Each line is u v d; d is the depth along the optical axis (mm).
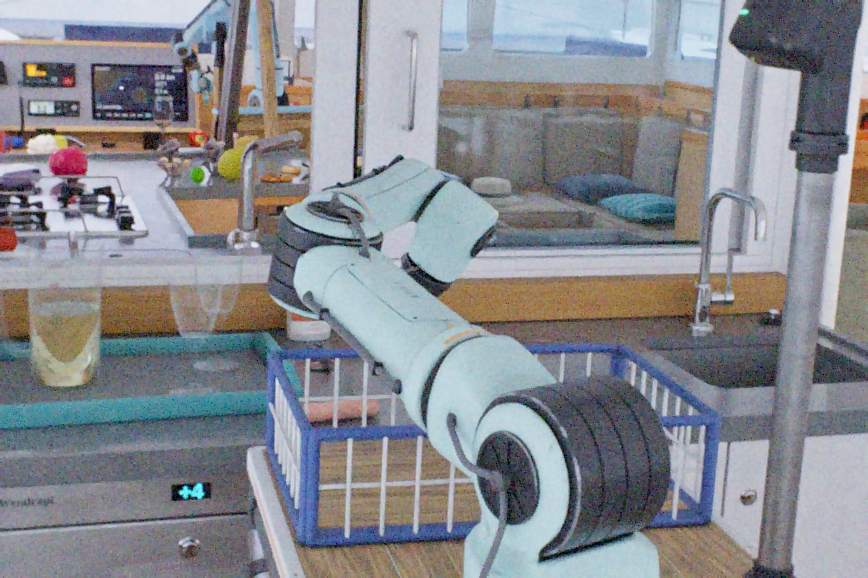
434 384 1074
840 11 1139
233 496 1739
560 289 2424
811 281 1202
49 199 3356
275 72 4959
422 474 1479
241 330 2325
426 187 1636
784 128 2551
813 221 1190
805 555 2027
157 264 2273
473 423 1041
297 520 1346
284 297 1313
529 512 966
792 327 1214
